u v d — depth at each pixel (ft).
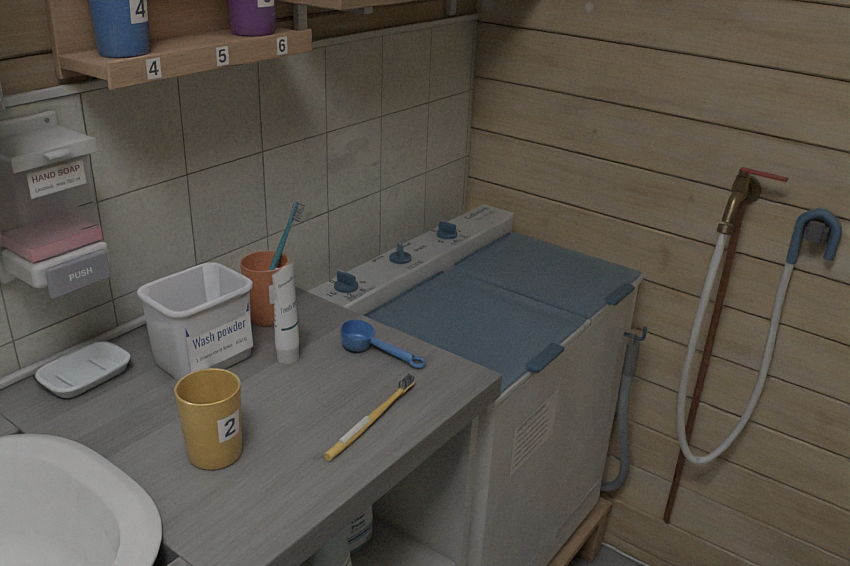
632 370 5.188
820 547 5.169
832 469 4.912
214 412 2.736
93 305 3.549
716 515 5.573
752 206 4.657
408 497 4.135
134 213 3.581
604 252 5.391
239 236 4.166
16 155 2.740
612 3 4.742
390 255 4.792
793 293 4.685
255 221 4.229
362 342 3.585
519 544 4.742
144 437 3.019
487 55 5.406
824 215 4.311
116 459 2.896
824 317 4.618
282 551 2.534
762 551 5.440
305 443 3.031
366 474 2.885
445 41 5.125
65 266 2.986
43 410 3.140
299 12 3.999
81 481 2.743
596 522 5.859
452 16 5.143
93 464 2.800
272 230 4.356
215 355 3.363
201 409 2.717
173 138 3.630
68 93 3.126
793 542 5.264
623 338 5.170
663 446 5.648
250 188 4.125
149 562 2.424
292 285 3.433
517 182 5.626
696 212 4.886
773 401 5.006
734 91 4.486
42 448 2.871
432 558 4.110
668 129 4.809
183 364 3.281
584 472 5.393
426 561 4.089
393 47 4.717
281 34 3.482
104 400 3.220
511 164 5.603
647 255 5.198
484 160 5.734
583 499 5.567
